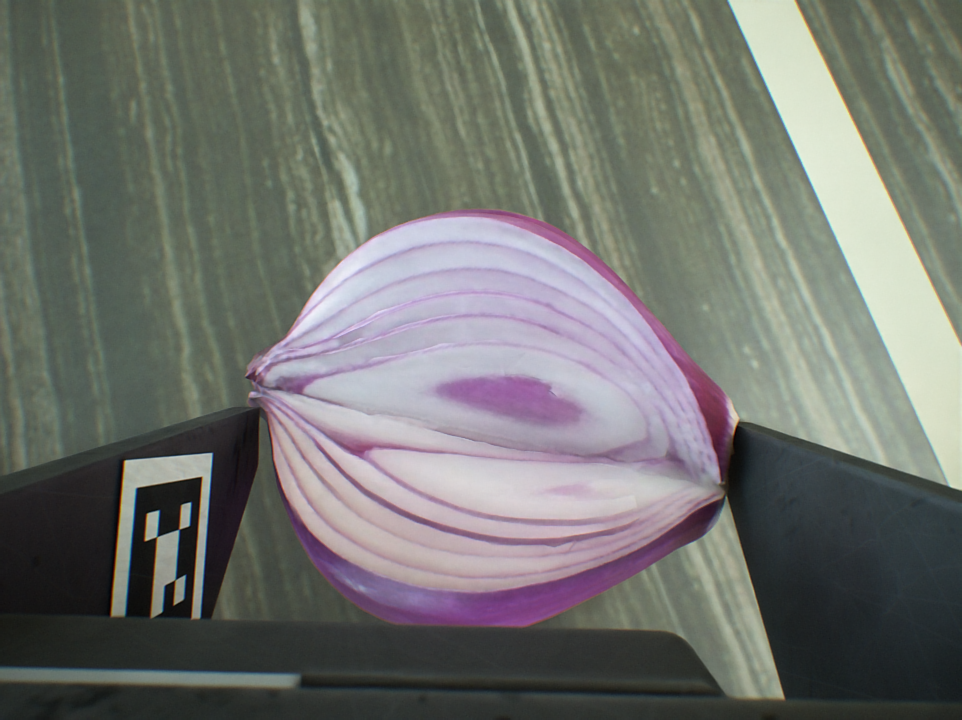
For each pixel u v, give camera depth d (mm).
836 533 81
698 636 145
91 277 165
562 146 172
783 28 178
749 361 158
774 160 170
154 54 180
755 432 105
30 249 167
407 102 175
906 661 68
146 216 169
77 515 64
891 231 165
